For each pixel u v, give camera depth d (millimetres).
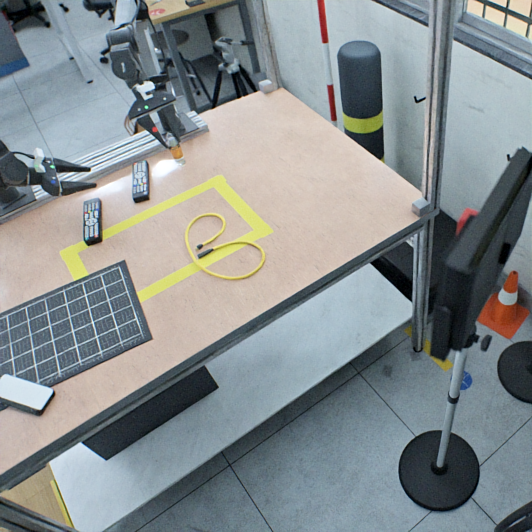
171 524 1578
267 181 1476
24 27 4133
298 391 1660
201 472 1696
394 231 1351
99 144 2933
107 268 1239
